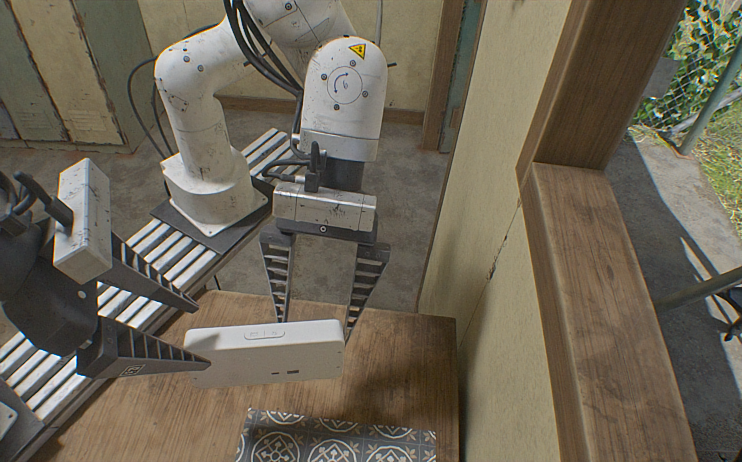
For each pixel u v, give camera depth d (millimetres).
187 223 758
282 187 388
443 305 959
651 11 318
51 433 565
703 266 1771
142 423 586
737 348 1520
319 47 385
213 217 736
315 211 386
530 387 391
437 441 581
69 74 1818
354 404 611
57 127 2051
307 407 607
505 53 613
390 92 2238
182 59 566
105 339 298
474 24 1703
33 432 525
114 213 1901
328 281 1689
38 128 2067
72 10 1593
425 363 652
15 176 229
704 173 2178
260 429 586
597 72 364
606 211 399
